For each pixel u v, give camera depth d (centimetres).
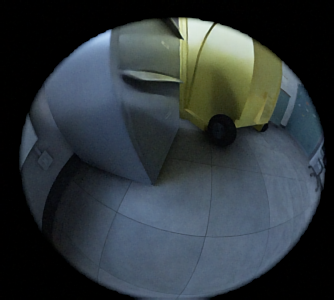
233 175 36.4
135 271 9.7
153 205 29.1
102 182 34.7
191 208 28.1
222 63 20.0
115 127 14.3
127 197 30.7
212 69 27.3
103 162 30.5
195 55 25.6
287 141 67.2
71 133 20.3
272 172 34.8
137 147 18.8
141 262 13.4
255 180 33.2
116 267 8.9
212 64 24.7
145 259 14.6
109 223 22.5
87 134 18.2
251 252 10.4
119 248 16.1
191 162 42.4
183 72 42.9
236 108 31.0
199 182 35.1
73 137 22.2
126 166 26.4
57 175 23.8
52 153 19.9
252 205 25.3
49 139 16.2
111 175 37.6
